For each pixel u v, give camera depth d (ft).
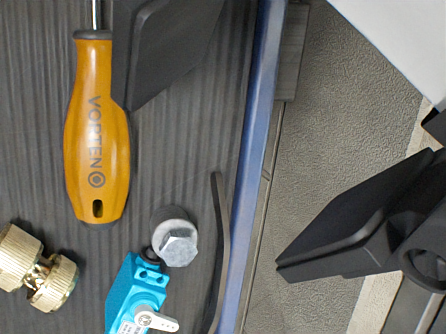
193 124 0.660
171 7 0.247
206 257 0.790
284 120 1.235
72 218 0.718
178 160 0.687
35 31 0.565
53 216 0.712
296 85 1.122
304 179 1.119
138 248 0.763
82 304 0.812
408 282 0.819
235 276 0.789
